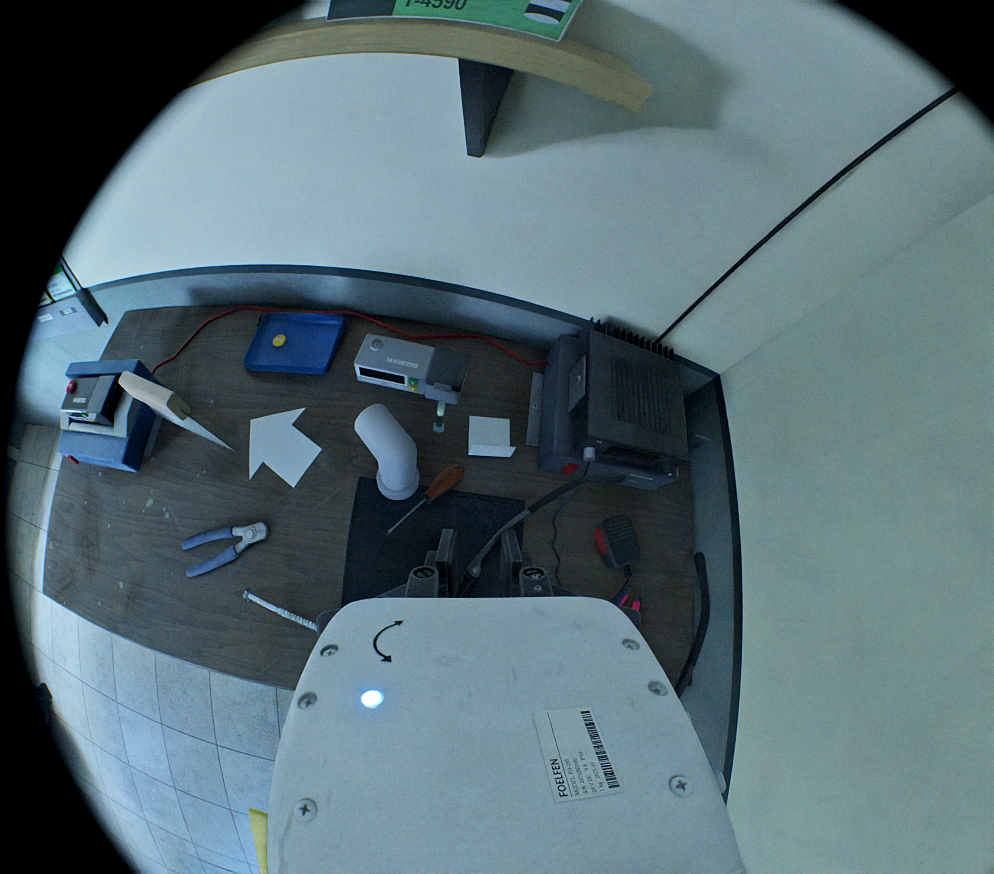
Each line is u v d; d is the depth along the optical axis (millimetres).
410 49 57
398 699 61
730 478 600
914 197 174
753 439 555
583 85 93
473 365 541
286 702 905
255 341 377
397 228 335
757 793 395
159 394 202
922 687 232
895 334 301
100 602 185
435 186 284
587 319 531
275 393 396
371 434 370
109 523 219
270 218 252
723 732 501
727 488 604
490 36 60
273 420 389
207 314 344
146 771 422
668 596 594
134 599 230
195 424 279
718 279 407
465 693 66
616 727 63
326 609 379
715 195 287
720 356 592
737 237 340
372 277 410
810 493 440
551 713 64
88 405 152
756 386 553
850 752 289
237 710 795
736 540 569
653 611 575
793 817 320
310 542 388
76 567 159
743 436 578
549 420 516
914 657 254
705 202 300
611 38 117
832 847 240
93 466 203
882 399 331
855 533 364
